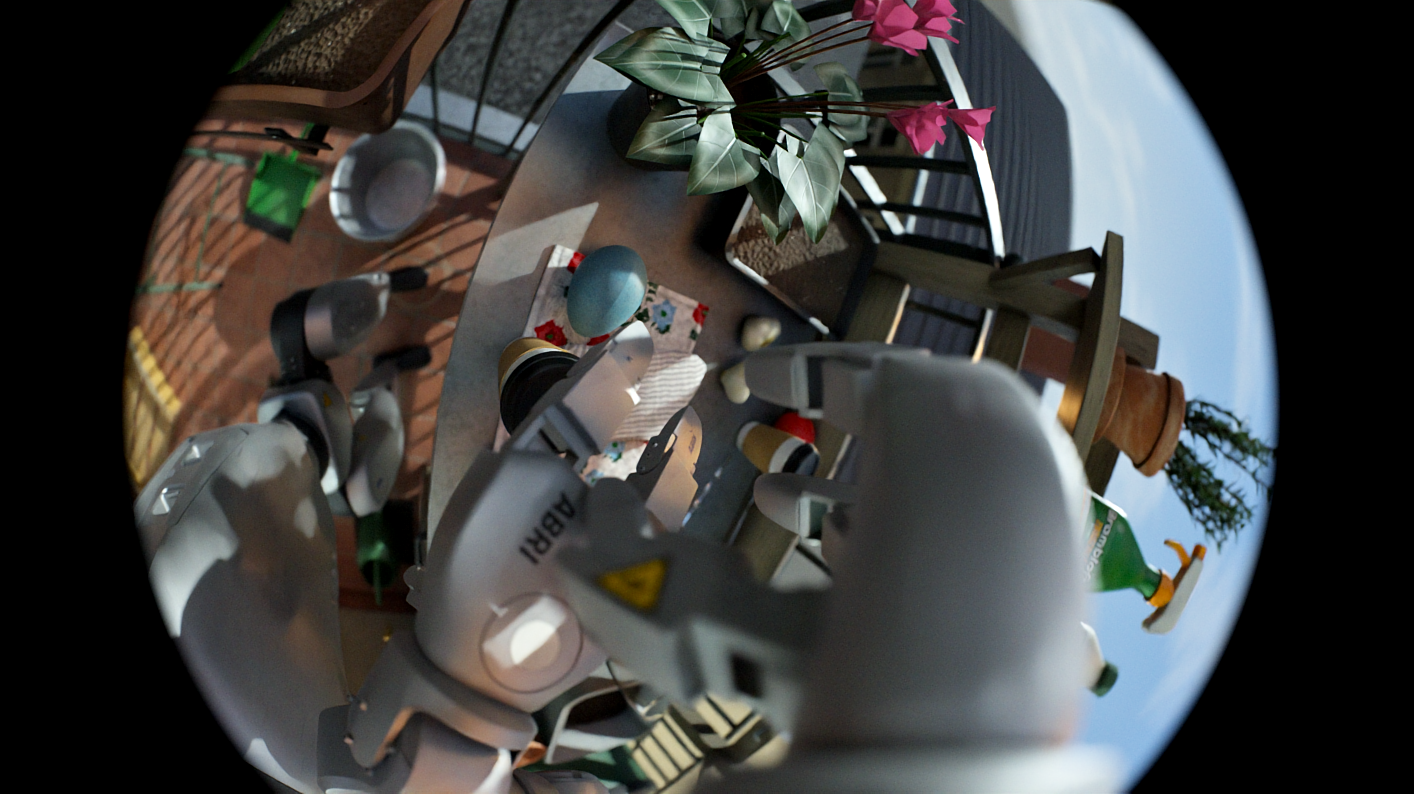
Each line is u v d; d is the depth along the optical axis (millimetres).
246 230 310
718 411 456
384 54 76
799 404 132
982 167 237
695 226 336
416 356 835
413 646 70
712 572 61
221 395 372
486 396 277
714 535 561
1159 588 87
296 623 82
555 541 103
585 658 102
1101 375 153
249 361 447
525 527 96
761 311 435
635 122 197
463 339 247
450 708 58
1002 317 343
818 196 197
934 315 471
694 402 426
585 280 246
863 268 456
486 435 288
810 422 500
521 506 97
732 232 299
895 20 67
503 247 240
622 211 287
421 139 496
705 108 205
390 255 700
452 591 76
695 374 391
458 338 244
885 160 329
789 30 144
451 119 596
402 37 68
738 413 481
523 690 81
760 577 544
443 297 853
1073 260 187
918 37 69
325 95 57
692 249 345
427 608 76
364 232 512
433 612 74
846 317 466
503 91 647
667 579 60
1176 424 101
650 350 185
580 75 205
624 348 163
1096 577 146
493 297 251
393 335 789
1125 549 131
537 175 230
